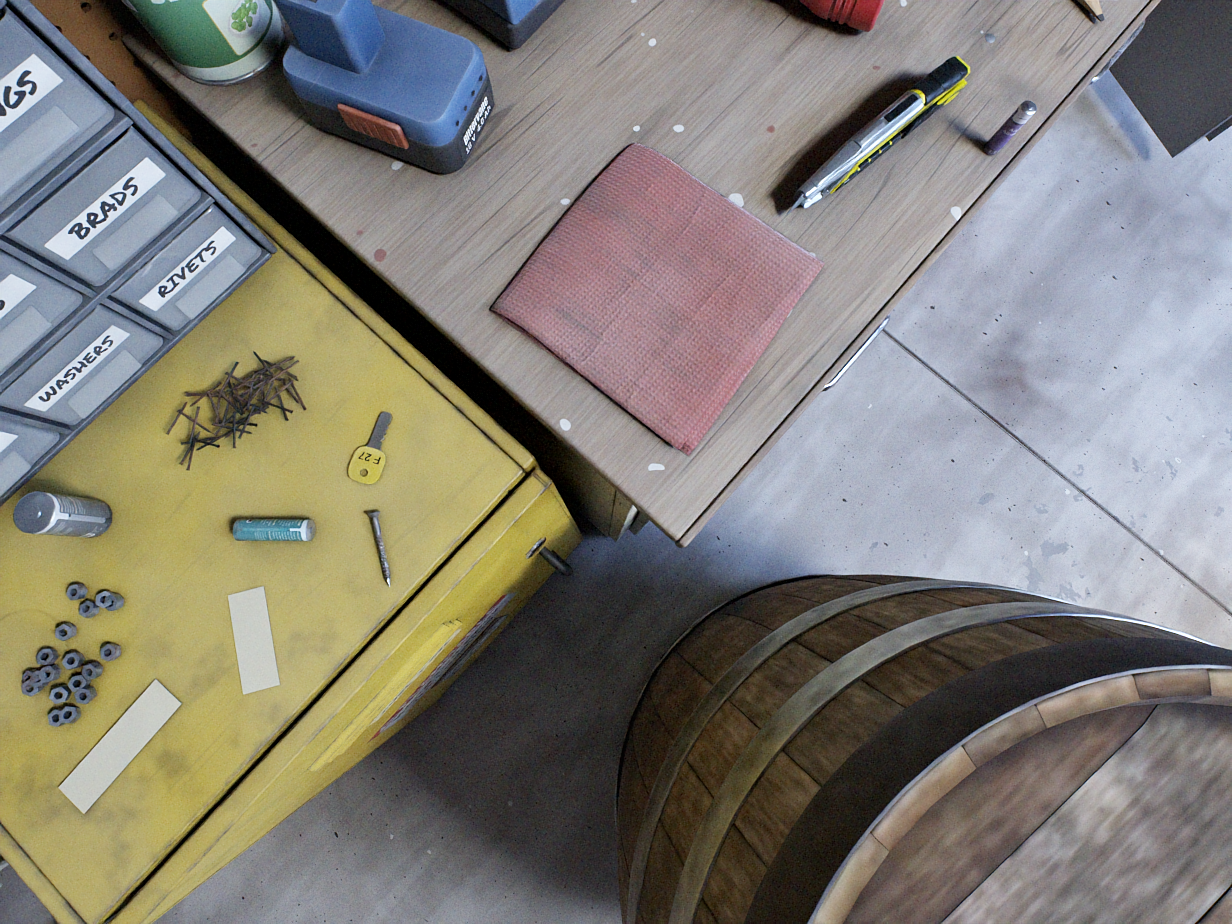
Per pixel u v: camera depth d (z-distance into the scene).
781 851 0.396
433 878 1.173
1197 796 0.391
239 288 0.474
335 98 0.406
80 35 0.450
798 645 0.594
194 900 1.162
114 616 0.429
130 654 0.424
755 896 0.393
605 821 1.194
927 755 0.370
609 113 0.459
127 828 0.404
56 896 0.396
